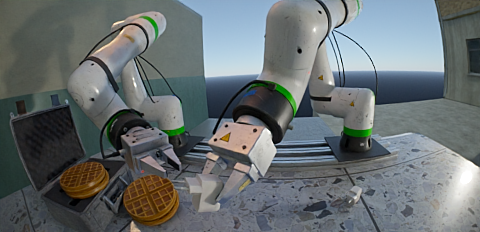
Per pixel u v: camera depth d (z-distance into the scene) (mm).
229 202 438
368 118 539
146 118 730
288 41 254
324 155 640
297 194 448
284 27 242
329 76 663
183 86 3566
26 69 563
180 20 3396
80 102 253
